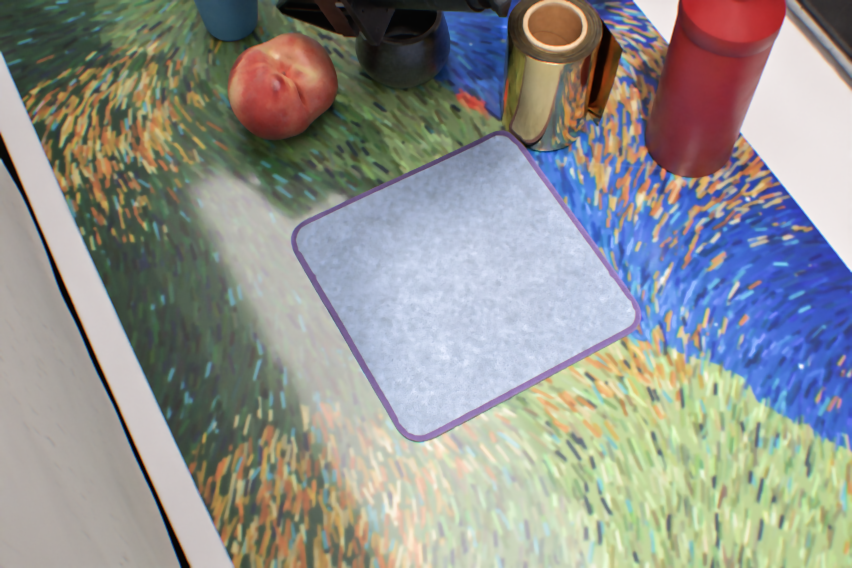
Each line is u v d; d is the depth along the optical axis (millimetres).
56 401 592
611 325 911
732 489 850
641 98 1017
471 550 830
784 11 825
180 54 1042
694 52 844
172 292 928
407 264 937
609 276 931
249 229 955
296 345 906
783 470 856
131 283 932
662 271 936
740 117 912
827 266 938
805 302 922
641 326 913
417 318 914
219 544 834
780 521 838
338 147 993
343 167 983
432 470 858
